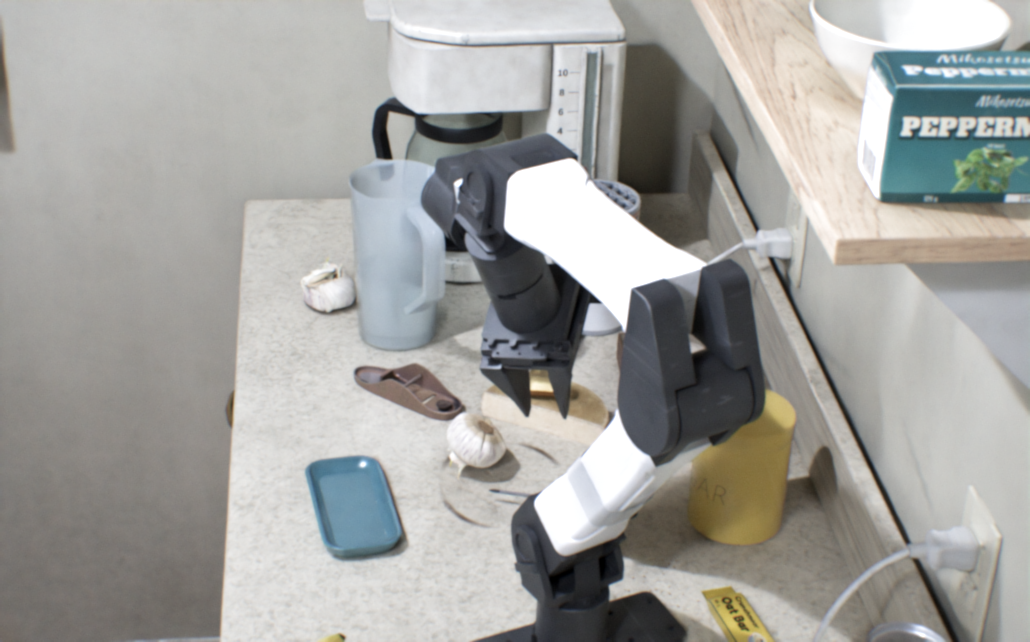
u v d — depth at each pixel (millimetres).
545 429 1867
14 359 2456
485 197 1420
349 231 2250
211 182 2358
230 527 1712
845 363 1803
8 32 2229
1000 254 1107
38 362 2462
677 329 1266
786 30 1393
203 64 2277
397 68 2032
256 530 1709
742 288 1293
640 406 1294
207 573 2668
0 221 2353
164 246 2396
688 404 1278
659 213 2324
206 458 2568
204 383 2507
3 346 2444
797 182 1174
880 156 1125
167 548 2638
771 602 1641
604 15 2041
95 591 2662
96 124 2301
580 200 1369
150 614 2694
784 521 1750
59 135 2303
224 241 2402
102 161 2327
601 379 1966
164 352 2476
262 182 2366
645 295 1258
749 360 1302
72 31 2237
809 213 1147
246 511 1734
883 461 1688
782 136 1218
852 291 1774
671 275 1289
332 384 1938
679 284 1295
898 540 1579
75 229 2370
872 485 1651
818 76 1313
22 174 2324
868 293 1722
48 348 2453
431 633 1587
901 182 1126
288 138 2339
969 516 1450
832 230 1099
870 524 1613
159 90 2287
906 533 1626
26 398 2488
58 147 2311
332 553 1673
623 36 2013
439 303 2100
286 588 1635
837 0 1304
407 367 1935
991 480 1415
